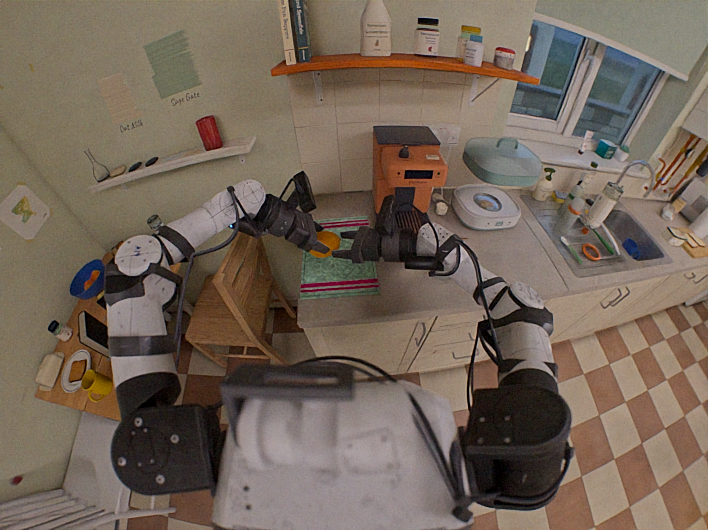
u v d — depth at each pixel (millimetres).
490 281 483
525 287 428
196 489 176
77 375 668
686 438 817
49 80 459
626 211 985
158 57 537
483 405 245
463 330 879
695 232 859
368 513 162
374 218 942
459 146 902
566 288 706
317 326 709
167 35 494
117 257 288
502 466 201
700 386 988
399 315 692
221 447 224
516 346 334
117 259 286
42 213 737
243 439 128
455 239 527
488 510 886
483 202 914
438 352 1052
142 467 166
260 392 138
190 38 520
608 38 520
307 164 938
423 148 692
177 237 383
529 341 327
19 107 475
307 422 139
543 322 360
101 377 635
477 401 255
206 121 683
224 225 458
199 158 750
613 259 779
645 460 829
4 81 392
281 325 1658
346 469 125
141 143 751
